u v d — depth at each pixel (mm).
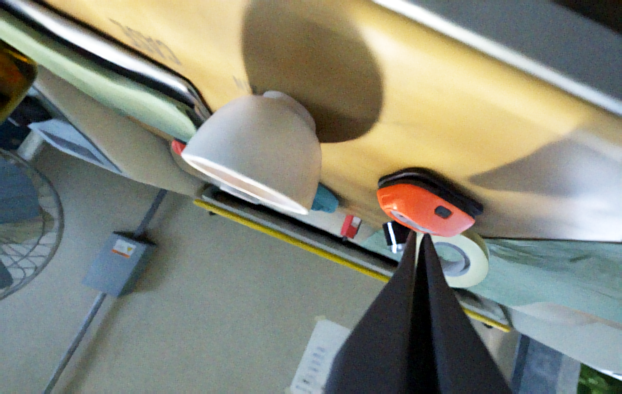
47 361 583
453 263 157
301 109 80
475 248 128
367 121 74
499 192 85
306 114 82
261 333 651
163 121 148
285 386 636
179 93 108
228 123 60
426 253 81
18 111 210
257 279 673
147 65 93
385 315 62
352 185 158
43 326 594
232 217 456
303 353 655
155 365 609
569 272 150
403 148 82
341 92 66
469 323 57
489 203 98
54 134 267
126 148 290
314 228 521
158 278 644
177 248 662
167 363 613
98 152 269
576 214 79
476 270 133
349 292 698
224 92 97
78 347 596
